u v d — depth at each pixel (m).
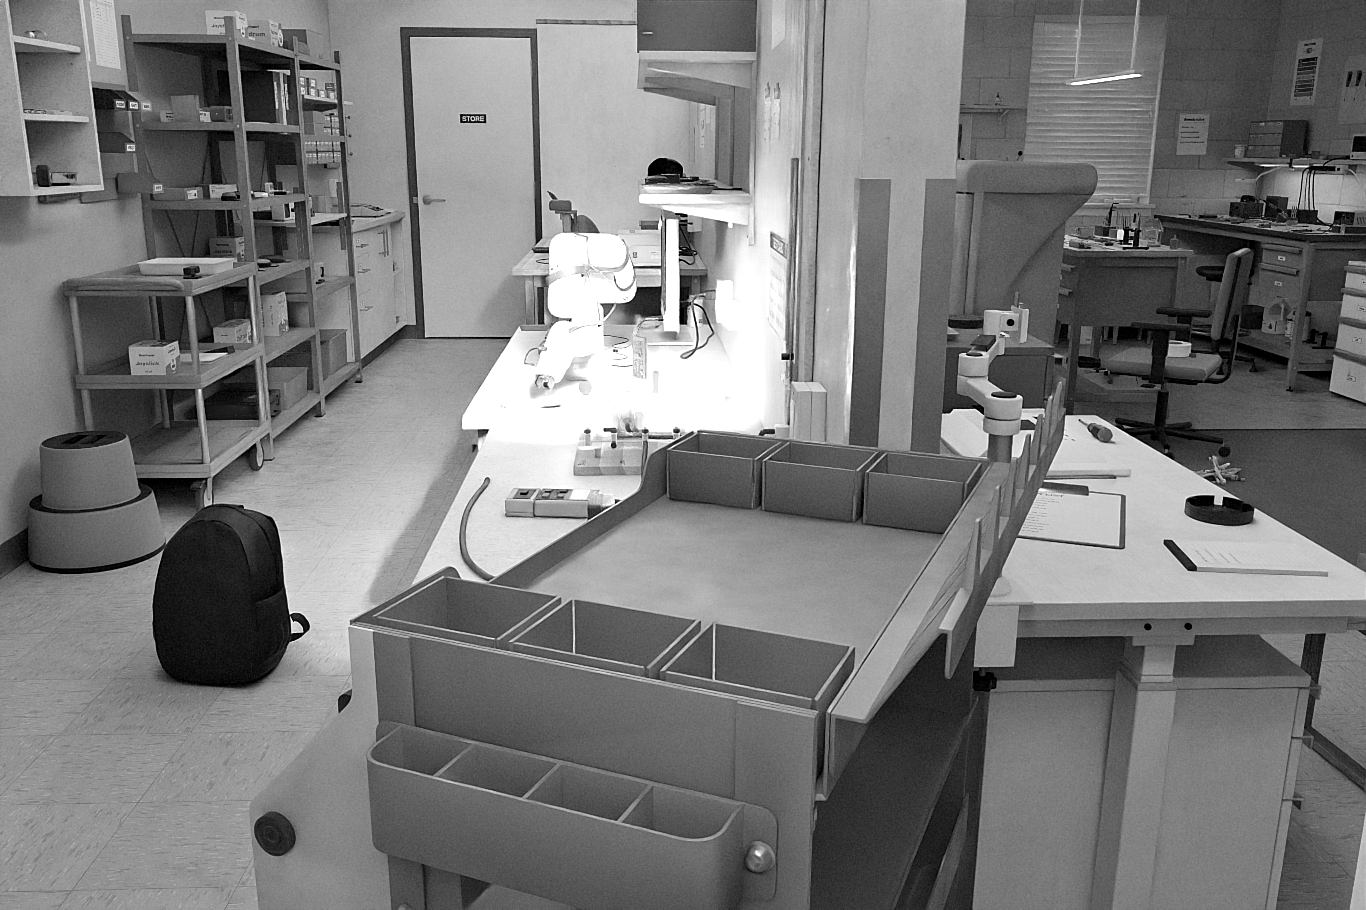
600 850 0.716
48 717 2.857
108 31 4.572
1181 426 5.582
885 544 1.177
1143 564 1.801
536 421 2.618
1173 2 8.100
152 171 4.984
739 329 3.117
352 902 0.891
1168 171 8.397
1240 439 5.673
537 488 2.002
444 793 0.755
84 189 3.849
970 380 1.719
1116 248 5.803
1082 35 8.162
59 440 3.885
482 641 0.809
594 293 2.927
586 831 0.717
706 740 0.736
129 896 2.181
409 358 7.673
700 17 2.596
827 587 1.061
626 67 5.786
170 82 5.184
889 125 1.451
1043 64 8.190
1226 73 8.240
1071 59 8.195
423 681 0.816
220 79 5.634
